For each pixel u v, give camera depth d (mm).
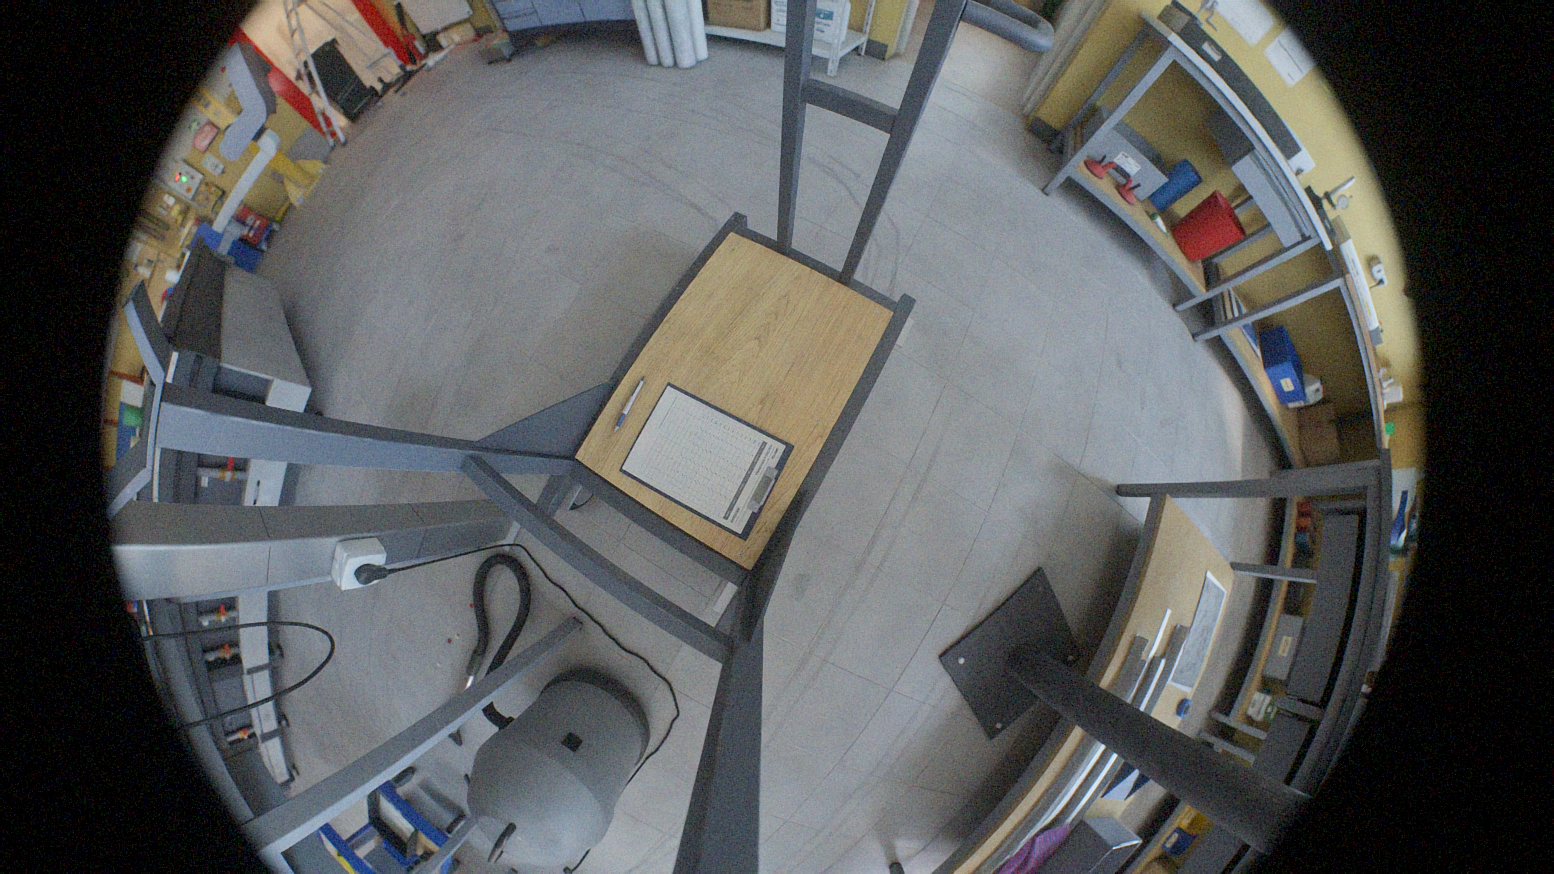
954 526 801
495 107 1129
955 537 797
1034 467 827
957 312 903
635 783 667
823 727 711
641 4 805
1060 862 359
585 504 804
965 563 785
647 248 930
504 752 372
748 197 965
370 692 651
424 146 1106
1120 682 527
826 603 770
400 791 557
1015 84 1200
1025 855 421
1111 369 885
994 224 970
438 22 1144
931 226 957
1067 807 454
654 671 729
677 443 624
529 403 847
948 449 835
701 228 943
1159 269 987
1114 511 803
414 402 847
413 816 405
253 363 469
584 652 738
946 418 849
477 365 867
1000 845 446
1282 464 827
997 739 688
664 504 608
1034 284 932
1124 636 553
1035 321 906
